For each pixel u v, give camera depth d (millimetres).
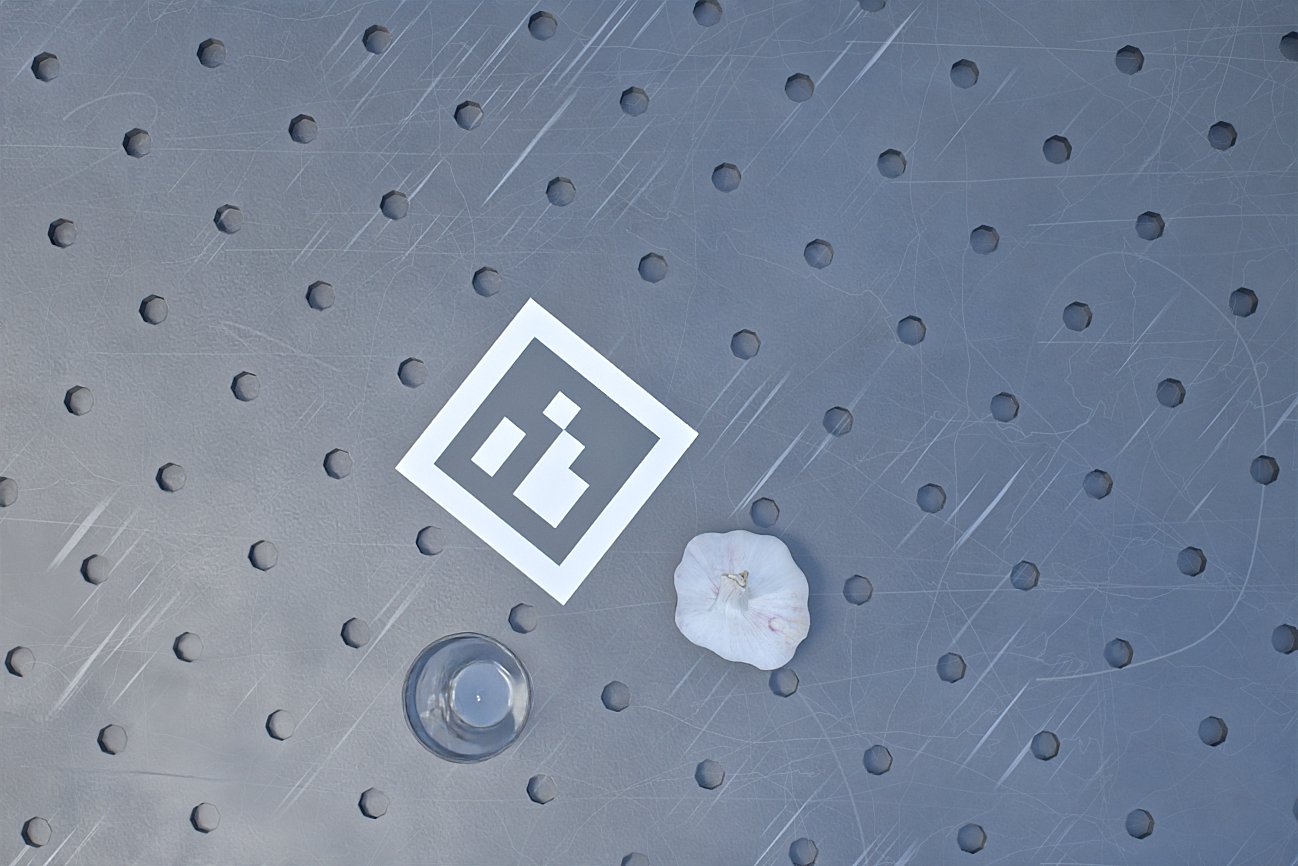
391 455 1275
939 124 1287
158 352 1278
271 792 1265
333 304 1280
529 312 1280
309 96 1286
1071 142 1286
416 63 1288
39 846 1271
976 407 1278
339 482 1275
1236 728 1269
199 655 1281
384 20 1289
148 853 1263
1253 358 1280
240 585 1271
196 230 1282
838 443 1277
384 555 1272
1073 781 1267
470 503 1274
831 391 1278
